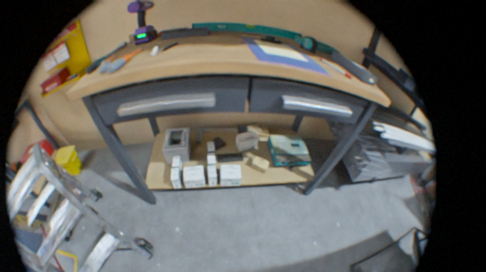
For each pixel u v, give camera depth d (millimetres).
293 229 1024
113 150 621
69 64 622
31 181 312
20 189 289
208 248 958
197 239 986
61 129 1064
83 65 678
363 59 717
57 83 607
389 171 830
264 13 598
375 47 568
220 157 1098
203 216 1069
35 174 327
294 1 500
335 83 381
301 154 1023
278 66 358
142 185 882
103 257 621
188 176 926
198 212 1083
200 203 1118
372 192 1176
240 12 601
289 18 605
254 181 1010
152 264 882
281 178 1026
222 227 1033
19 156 1127
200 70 365
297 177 1033
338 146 744
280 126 1369
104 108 437
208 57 360
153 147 1143
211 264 906
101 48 637
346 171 1298
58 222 460
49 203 997
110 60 383
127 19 536
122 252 901
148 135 1346
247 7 572
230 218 1066
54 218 685
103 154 1338
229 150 1136
